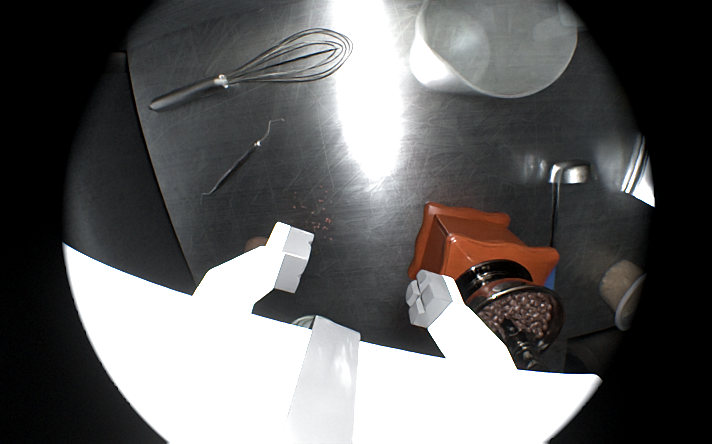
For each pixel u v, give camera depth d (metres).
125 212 0.397
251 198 0.370
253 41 0.296
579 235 0.377
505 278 0.231
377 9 0.281
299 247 0.088
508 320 0.232
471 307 0.227
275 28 0.290
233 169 0.345
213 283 0.062
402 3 0.278
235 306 0.060
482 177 0.349
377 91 0.315
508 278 0.230
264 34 0.293
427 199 0.363
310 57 0.302
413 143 0.336
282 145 0.342
